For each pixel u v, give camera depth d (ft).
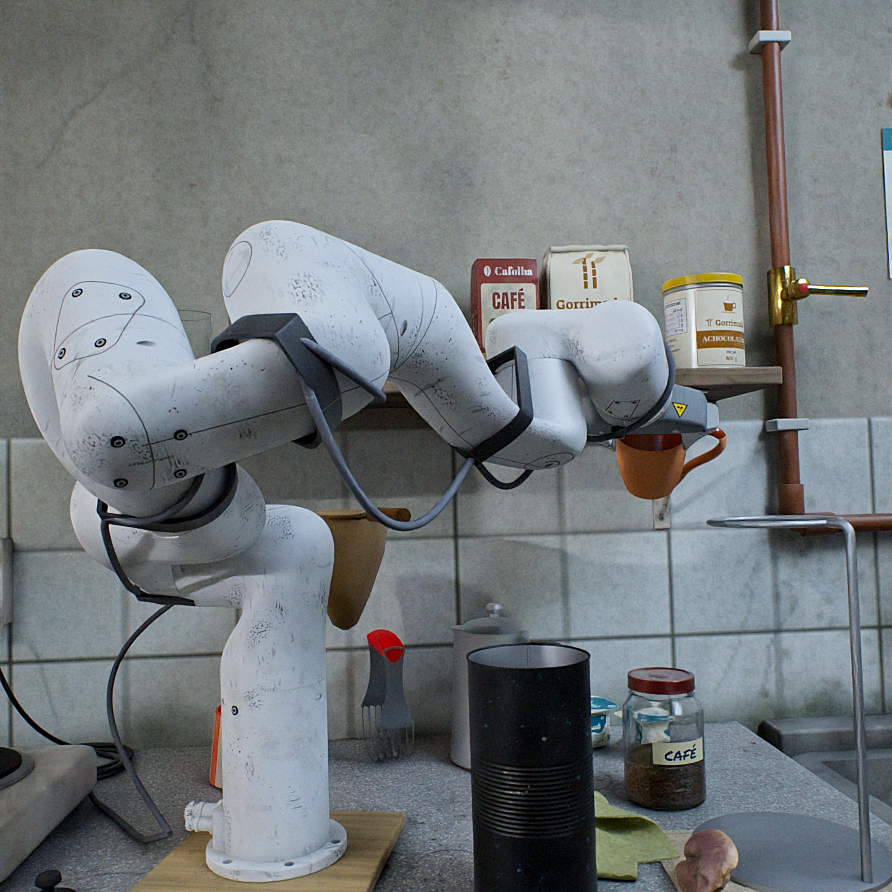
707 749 3.486
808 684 3.926
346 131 3.904
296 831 2.412
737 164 4.013
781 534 3.949
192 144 3.858
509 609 3.855
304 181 3.882
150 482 1.635
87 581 3.745
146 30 3.867
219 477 2.116
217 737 3.233
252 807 2.397
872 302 4.025
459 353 2.043
